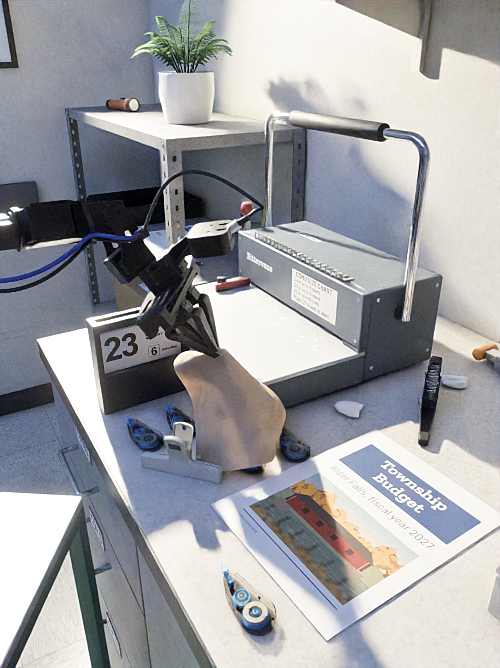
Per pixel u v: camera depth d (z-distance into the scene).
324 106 1.381
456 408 0.890
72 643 1.516
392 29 1.146
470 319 1.137
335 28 1.288
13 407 2.471
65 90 2.103
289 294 1.059
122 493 0.725
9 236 0.587
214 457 0.753
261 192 1.722
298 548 0.640
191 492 0.725
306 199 1.529
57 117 2.124
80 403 0.909
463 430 0.838
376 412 0.881
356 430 0.840
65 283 2.379
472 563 0.622
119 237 0.614
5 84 2.002
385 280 0.925
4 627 0.648
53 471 2.135
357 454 0.788
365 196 1.325
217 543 0.650
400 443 0.812
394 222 1.261
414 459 0.777
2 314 2.300
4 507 0.818
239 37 1.639
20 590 0.692
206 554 0.636
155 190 2.215
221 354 0.728
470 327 1.141
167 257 0.660
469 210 1.081
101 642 0.950
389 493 0.718
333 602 0.577
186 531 0.666
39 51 2.015
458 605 0.576
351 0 0.978
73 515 0.806
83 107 2.010
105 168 2.281
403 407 0.893
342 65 1.295
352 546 0.642
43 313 2.382
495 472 0.755
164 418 0.870
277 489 0.726
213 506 0.700
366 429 0.842
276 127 1.466
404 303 0.903
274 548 0.640
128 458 0.786
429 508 0.694
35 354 2.433
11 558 0.736
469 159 1.056
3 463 2.178
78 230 0.622
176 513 0.692
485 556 0.631
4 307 2.294
